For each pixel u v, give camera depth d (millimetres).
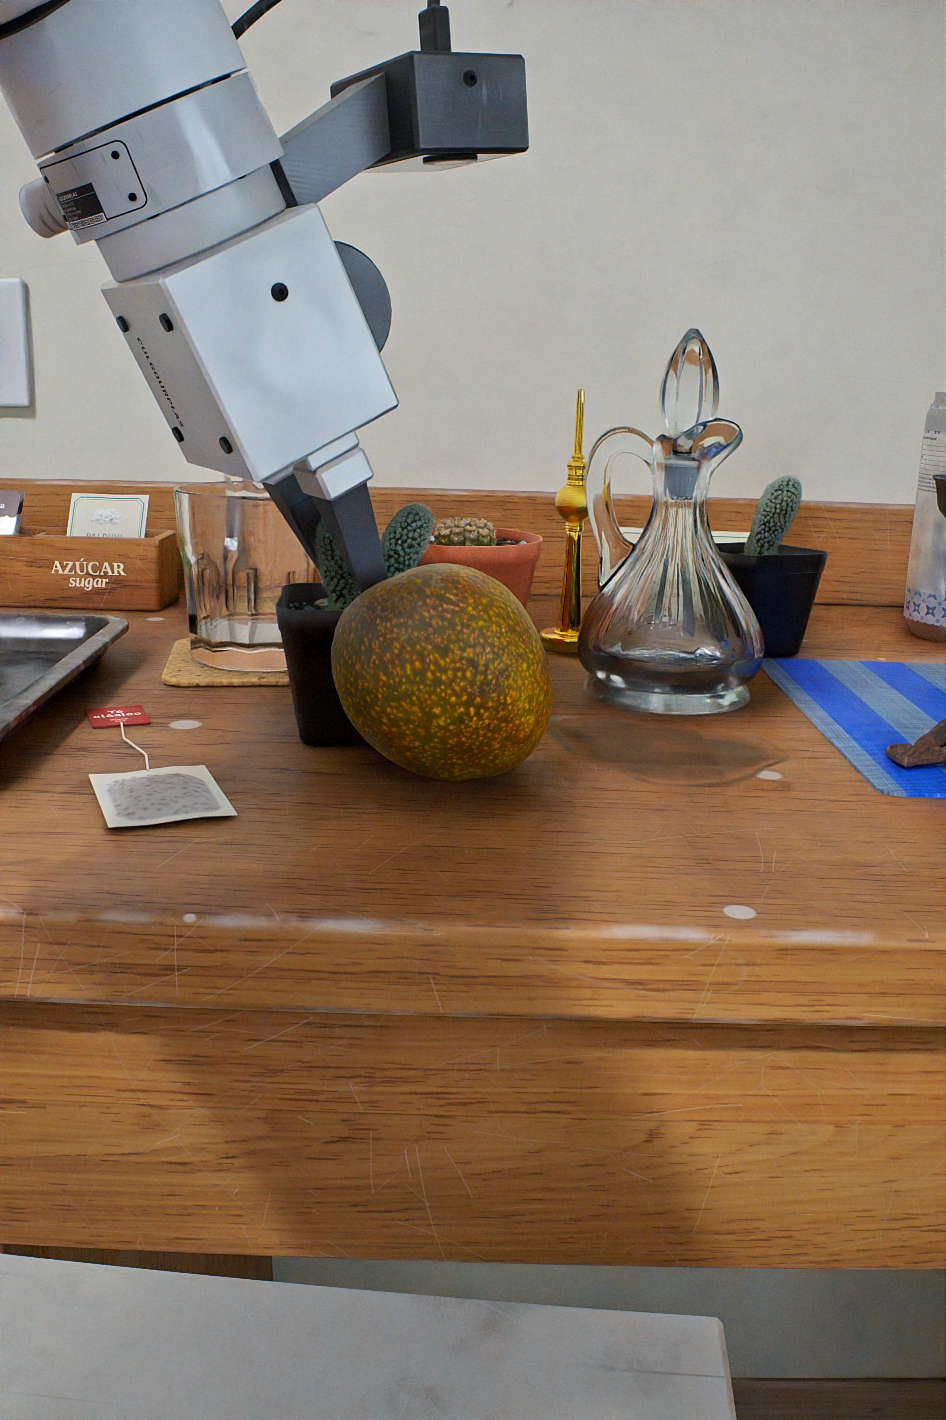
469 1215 376
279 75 758
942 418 691
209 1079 363
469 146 409
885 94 758
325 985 337
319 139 403
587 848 388
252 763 462
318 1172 372
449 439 819
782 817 421
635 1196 374
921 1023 340
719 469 823
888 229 780
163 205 363
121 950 334
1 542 729
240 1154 371
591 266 788
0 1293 253
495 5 746
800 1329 1016
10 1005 357
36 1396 227
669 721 535
